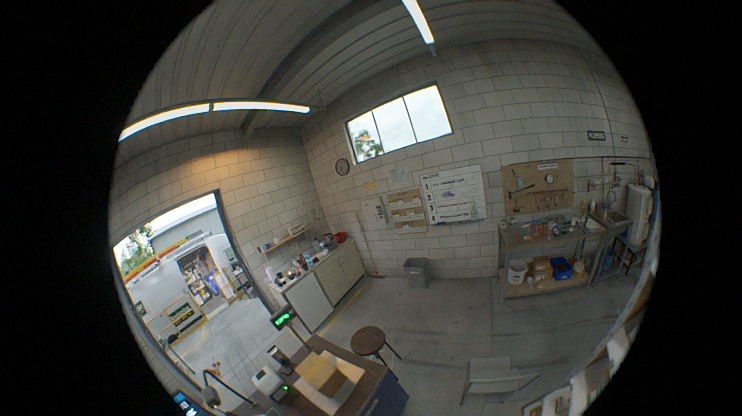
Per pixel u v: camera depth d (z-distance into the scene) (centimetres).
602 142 60.8
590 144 77.7
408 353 142.4
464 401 69.8
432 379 103.8
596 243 102.7
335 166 264.3
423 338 157.0
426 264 242.2
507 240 143.8
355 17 56.1
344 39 94.5
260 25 35.5
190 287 267.4
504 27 59.4
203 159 122.1
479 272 219.2
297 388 52.5
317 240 301.9
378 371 64.3
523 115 122.3
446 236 225.6
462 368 104.3
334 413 39.2
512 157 149.4
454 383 91.8
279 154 239.6
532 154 134.6
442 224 214.6
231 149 161.1
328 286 240.9
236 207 172.7
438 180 202.2
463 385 86.2
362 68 156.2
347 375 63.4
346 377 61.1
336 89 192.8
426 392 91.6
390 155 220.3
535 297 137.5
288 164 256.4
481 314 158.8
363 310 231.2
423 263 255.3
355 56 127.8
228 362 113.9
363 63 145.6
